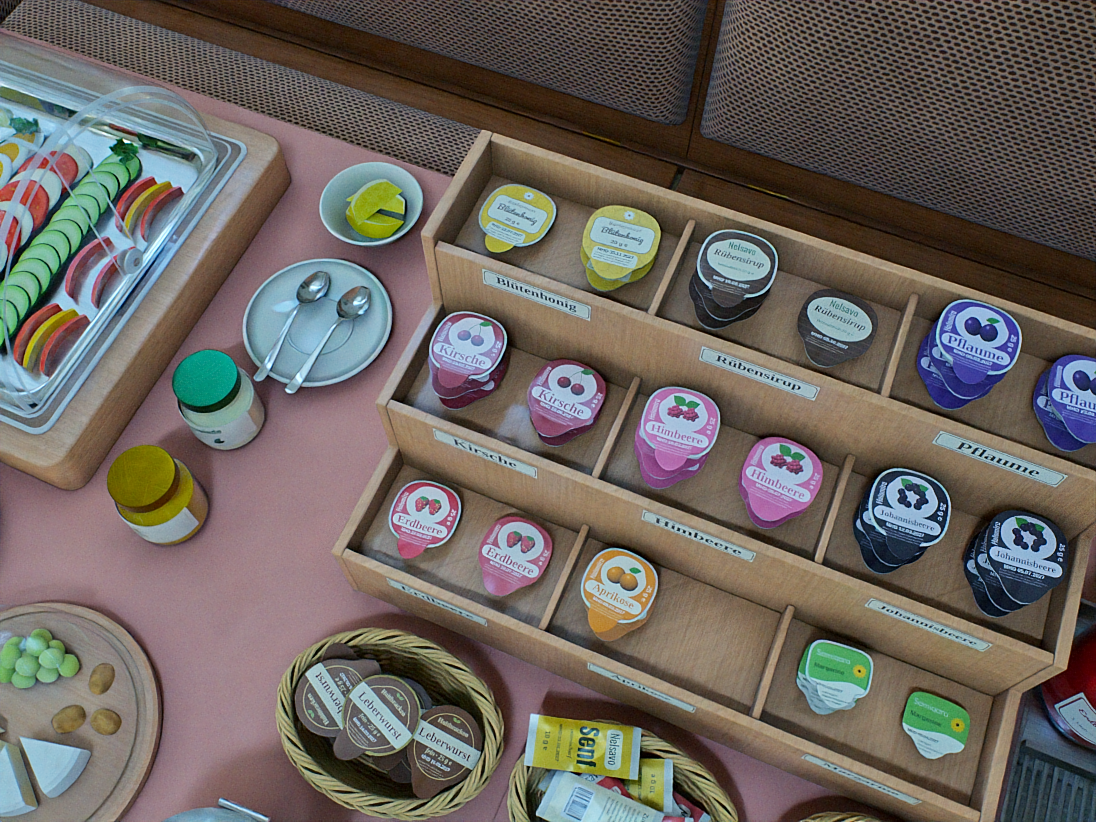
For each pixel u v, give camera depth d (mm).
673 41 1325
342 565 825
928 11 1136
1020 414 719
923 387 729
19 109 811
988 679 752
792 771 802
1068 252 1347
